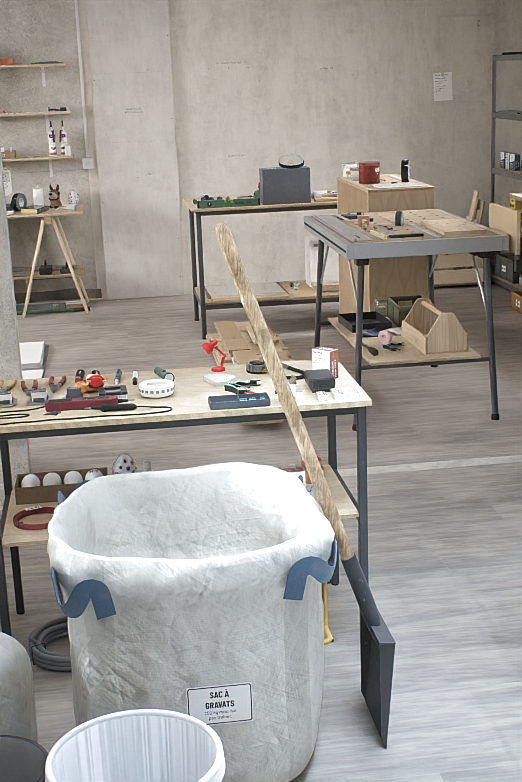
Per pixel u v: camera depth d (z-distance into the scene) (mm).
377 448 5433
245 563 2646
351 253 5462
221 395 3381
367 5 8975
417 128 9266
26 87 8799
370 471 5128
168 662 2695
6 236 4628
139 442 5656
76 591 2613
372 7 8984
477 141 9356
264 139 9131
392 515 4623
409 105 9212
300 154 9197
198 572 2633
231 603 2692
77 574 2655
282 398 2882
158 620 2674
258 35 8925
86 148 8960
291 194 7587
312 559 2667
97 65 8781
